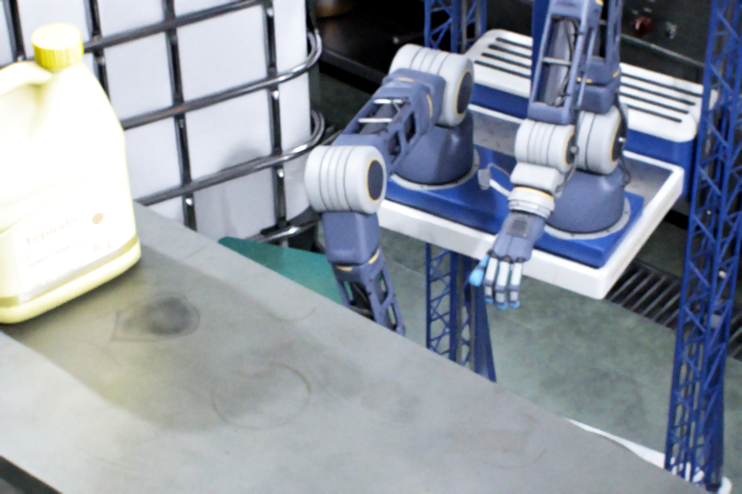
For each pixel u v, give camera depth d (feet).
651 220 10.464
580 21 8.981
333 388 7.163
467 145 10.410
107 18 12.956
